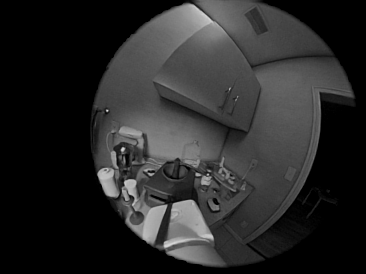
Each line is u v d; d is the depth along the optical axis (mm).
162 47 243
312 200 942
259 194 506
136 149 328
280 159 495
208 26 189
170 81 224
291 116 502
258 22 257
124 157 130
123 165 123
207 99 373
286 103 550
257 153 658
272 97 669
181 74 243
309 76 364
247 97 627
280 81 617
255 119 769
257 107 783
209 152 863
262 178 548
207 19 282
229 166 842
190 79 279
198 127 692
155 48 213
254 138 724
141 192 154
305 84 406
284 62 580
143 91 294
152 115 388
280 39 350
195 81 298
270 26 254
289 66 531
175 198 166
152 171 286
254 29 357
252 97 690
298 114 456
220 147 976
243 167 716
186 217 59
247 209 509
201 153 785
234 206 316
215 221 196
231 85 461
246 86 581
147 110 353
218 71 362
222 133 939
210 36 234
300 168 358
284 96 571
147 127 377
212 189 422
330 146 1693
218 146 946
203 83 329
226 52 346
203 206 265
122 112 217
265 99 728
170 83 227
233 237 398
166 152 517
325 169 1688
